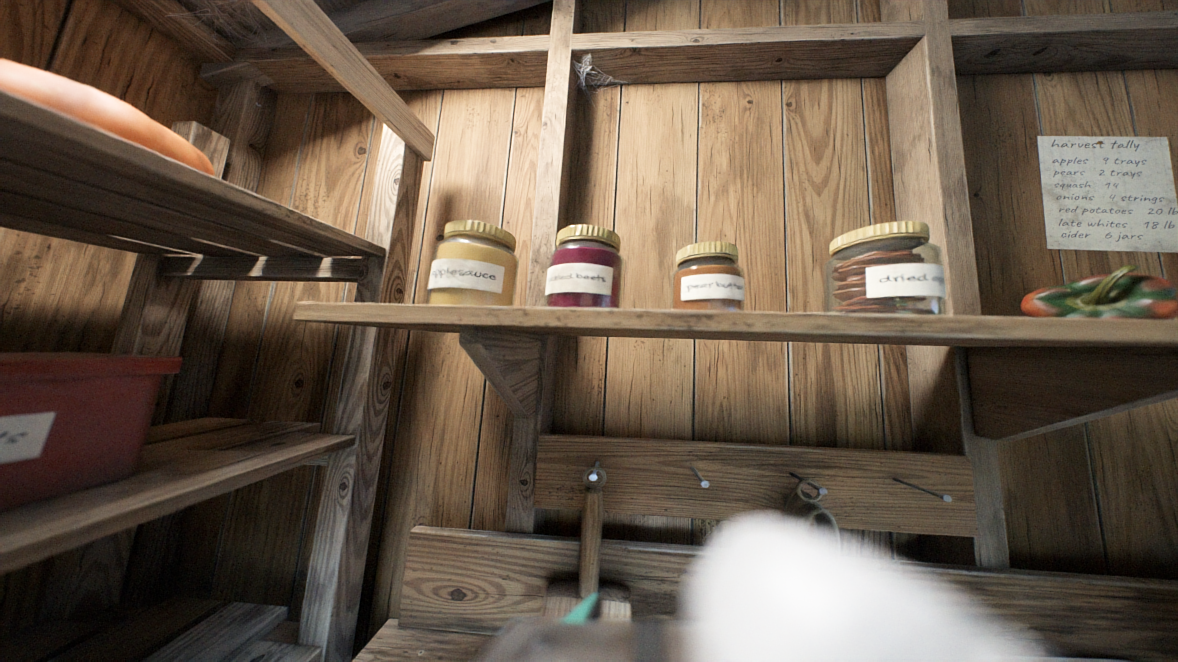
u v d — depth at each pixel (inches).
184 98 17.88
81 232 11.84
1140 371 8.89
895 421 15.55
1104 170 16.56
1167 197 16.16
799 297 16.71
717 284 9.43
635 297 17.29
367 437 13.49
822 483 12.65
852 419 15.69
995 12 18.28
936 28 15.72
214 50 17.69
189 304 15.99
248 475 9.27
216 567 16.71
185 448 10.91
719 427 16.05
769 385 16.18
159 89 16.93
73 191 8.37
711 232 17.53
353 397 13.30
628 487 13.11
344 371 13.48
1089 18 15.27
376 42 17.85
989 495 12.69
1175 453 14.58
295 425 14.15
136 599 15.59
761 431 15.89
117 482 8.26
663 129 18.61
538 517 14.57
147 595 15.96
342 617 12.66
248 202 8.97
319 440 12.16
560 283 10.09
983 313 16.00
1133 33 15.31
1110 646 11.29
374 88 12.54
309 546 16.55
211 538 16.94
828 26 16.13
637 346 16.90
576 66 18.03
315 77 19.32
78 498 7.41
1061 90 17.37
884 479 12.53
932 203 14.90
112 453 8.17
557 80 16.72
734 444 13.22
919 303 15.32
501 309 7.98
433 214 18.81
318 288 18.61
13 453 6.87
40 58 13.52
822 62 17.33
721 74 18.27
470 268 9.92
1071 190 16.53
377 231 14.32
